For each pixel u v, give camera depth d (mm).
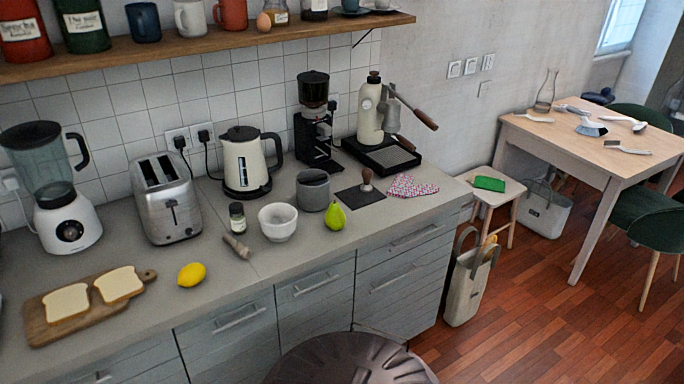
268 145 1703
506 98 2466
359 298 1555
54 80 1189
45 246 1208
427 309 1908
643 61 3584
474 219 2893
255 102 1578
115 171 1413
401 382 1103
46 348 968
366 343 1209
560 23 2406
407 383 1100
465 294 2005
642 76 3626
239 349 1317
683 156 2294
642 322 2182
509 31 2192
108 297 1062
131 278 1119
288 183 1574
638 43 3575
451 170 2510
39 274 1162
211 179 1585
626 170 2005
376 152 1698
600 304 2282
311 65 1633
